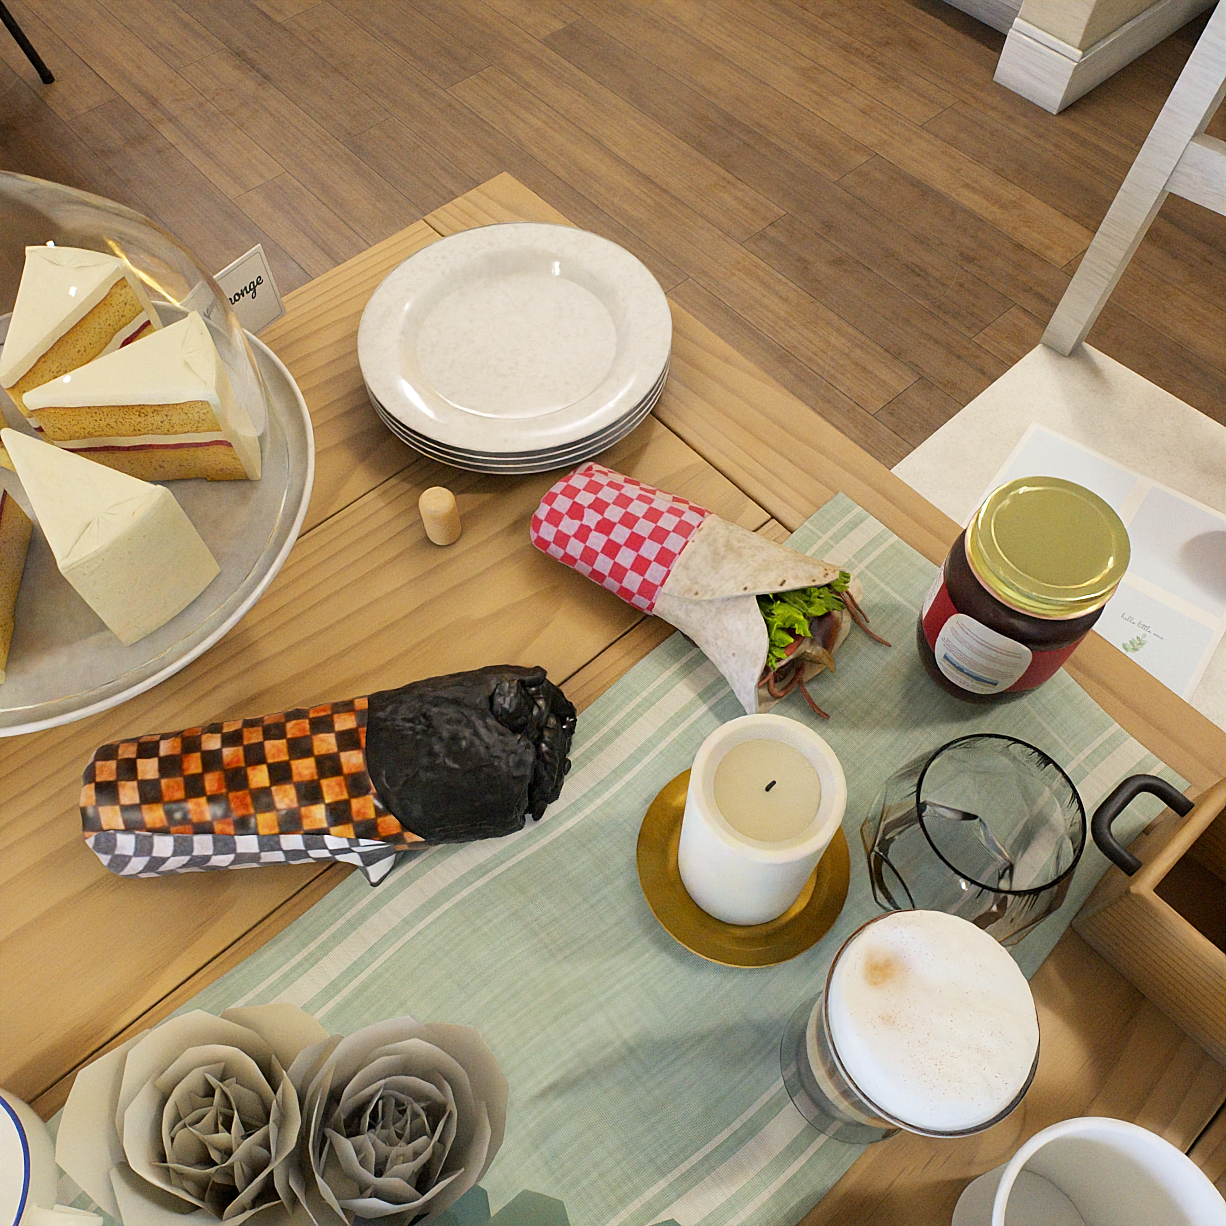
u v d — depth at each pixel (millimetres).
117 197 1944
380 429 700
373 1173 231
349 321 750
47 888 546
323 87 2107
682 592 591
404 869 548
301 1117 241
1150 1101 492
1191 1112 489
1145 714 591
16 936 534
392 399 660
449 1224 243
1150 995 509
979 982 364
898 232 1881
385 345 684
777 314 1781
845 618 618
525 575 641
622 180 1958
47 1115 492
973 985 364
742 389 715
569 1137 485
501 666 559
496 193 818
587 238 732
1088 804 563
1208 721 589
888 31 2189
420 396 662
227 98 2092
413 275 717
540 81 2112
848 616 619
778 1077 497
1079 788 568
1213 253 1847
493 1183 476
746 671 571
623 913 537
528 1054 503
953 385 1698
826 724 589
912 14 2219
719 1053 503
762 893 472
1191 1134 485
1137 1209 420
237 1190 240
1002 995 362
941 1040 352
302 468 544
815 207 1916
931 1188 474
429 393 667
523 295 723
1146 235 1872
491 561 646
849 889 542
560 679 605
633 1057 502
